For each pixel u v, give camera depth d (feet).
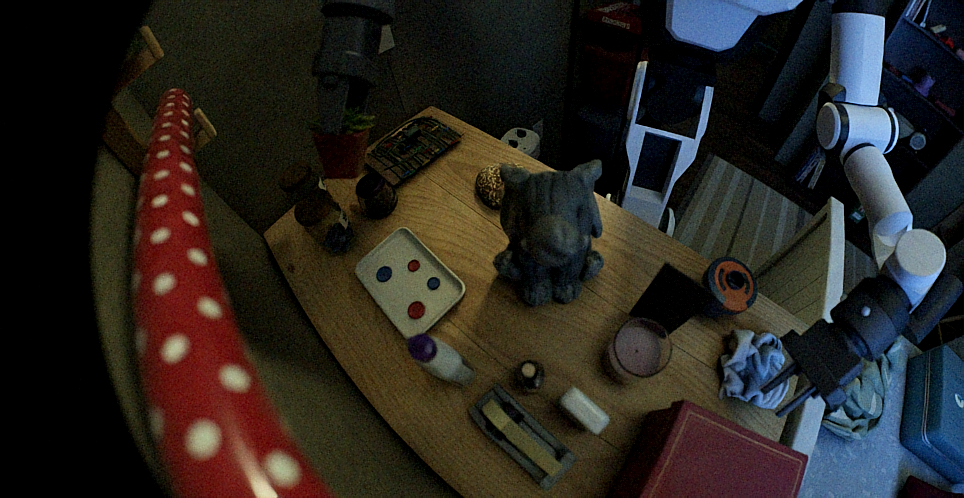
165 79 0.704
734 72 9.267
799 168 5.540
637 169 2.315
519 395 1.327
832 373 0.863
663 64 1.643
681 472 0.824
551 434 1.159
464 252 1.733
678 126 6.801
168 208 0.298
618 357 1.290
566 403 1.001
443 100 2.684
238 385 0.221
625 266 1.753
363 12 0.780
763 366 1.348
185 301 0.230
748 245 4.966
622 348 1.315
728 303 1.345
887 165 1.010
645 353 1.307
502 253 1.546
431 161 2.136
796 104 6.481
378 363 1.333
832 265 1.854
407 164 2.017
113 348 0.191
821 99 1.274
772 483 0.779
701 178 5.822
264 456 0.181
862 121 1.078
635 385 1.383
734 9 1.122
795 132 5.743
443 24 2.164
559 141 5.250
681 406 0.956
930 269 0.661
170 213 0.295
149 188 0.296
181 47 0.707
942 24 2.277
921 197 4.304
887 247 1.002
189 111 0.601
